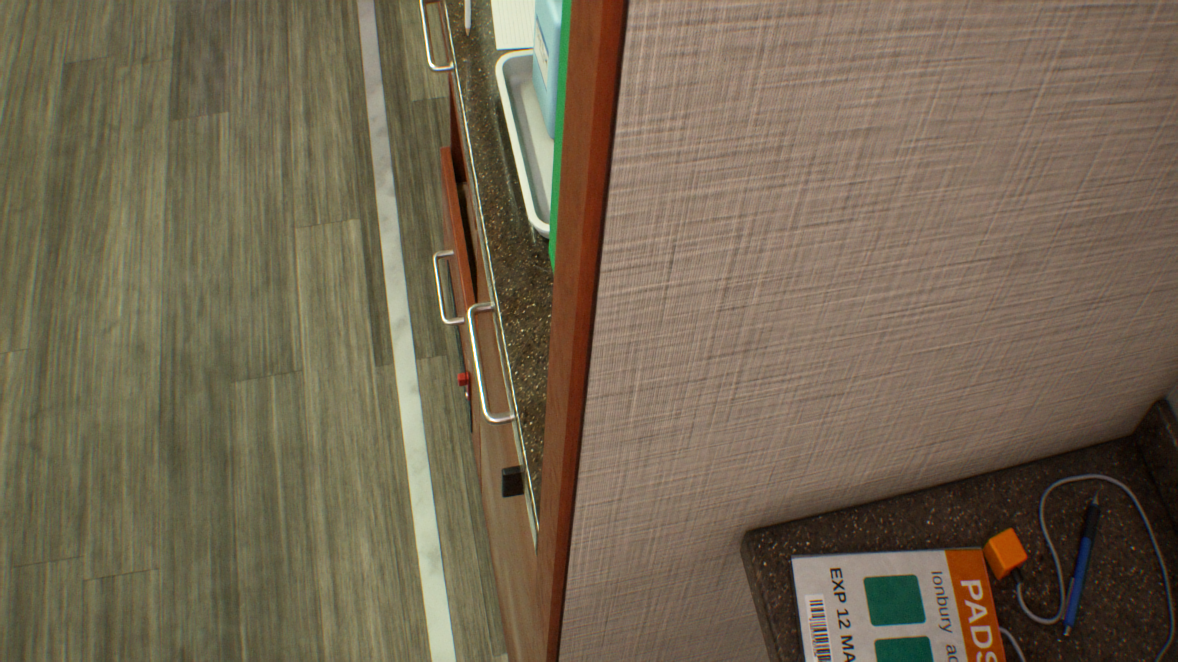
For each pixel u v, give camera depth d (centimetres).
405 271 221.6
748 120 52.5
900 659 80.1
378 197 231.4
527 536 116.4
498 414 110.7
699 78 49.6
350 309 215.3
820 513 88.5
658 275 59.6
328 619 180.5
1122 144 61.8
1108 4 52.5
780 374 70.6
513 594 143.3
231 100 243.6
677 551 86.5
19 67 244.5
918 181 59.4
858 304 66.9
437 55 257.1
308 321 212.8
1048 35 53.2
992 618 82.7
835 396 74.7
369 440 199.9
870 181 58.3
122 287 212.8
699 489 79.6
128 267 215.6
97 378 200.8
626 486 76.3
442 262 223.7
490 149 115.8
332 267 220.4
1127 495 91.3
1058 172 62.2
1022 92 56.0
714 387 69.7
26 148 230.7
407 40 259.1
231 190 229.1
